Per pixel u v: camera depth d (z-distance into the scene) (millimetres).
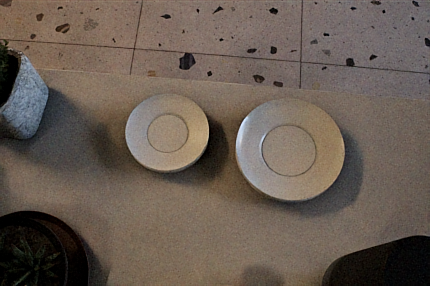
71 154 696
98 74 740
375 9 1842
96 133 707
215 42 1789
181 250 651
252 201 674
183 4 1845
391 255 385
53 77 738
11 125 649
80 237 656
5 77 613
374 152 699
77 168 689
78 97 727
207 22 1818
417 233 659
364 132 709
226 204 673
